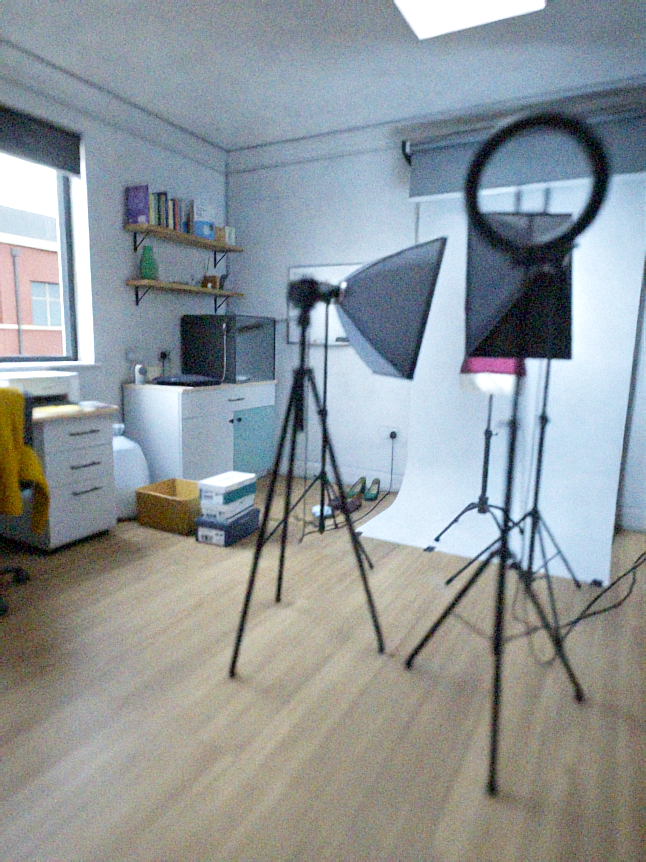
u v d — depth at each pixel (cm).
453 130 358.6
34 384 287.0
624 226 315.5
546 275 222.0
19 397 216.2
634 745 156.1
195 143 409.0
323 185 411.1
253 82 317.9
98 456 297.2
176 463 362.9
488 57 284.5
